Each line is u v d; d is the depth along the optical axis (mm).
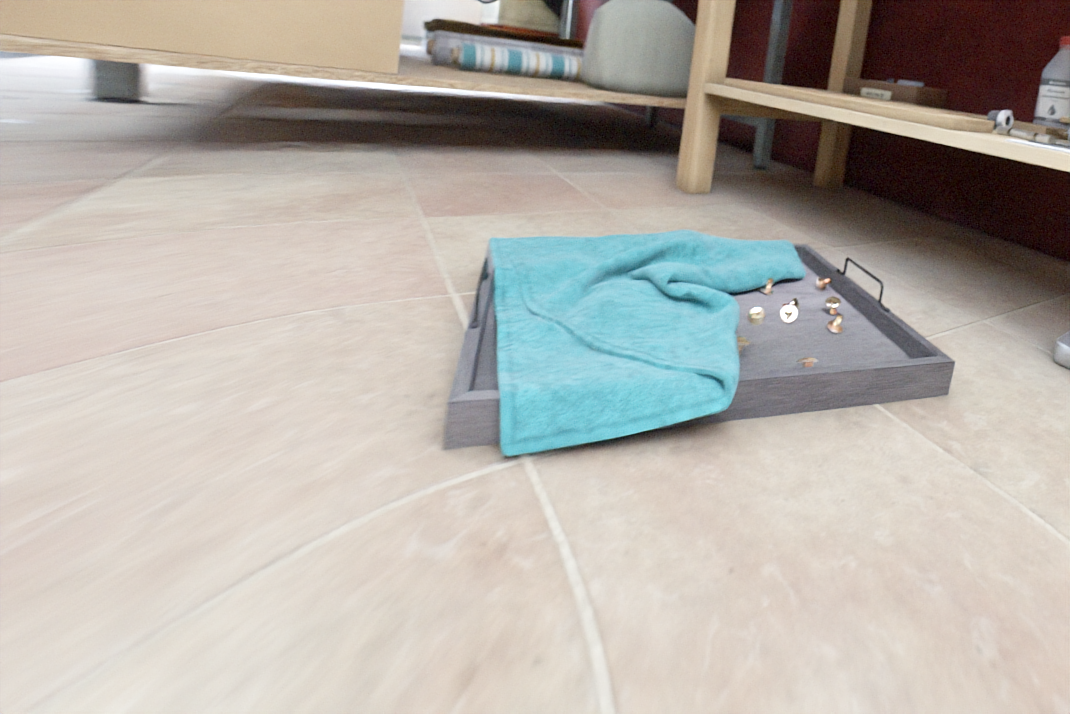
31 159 997
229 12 1029
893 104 1014
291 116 1511
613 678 281
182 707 296
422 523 344
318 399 440
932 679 302
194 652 310
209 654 308
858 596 332
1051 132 938
